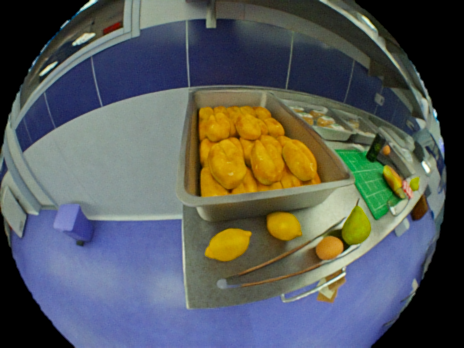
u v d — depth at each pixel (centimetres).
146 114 63.5
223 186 27.6
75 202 100.1
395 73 24.0
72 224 78.1
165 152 81.7
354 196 32.0
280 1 21.4
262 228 27.5
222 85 59.5
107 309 63.0
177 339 58.9
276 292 19.2
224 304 18.2
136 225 120.0
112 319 58.0
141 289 82.9
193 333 64.0
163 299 80.4
